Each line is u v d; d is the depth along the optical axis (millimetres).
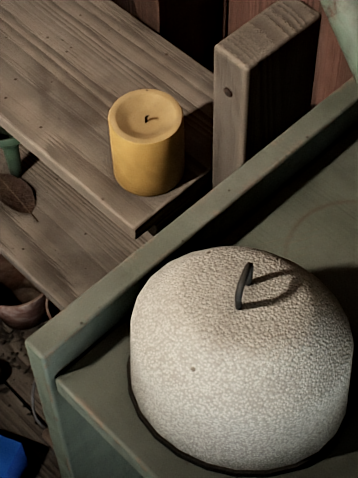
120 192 919
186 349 570
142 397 625
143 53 1028
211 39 1134
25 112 979
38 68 1016
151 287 608
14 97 991
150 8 1037
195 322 569
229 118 856
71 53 1028
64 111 980
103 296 666
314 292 586
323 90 1063
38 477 1409
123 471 861
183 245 694
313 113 765
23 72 1012
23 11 1067
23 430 1452
